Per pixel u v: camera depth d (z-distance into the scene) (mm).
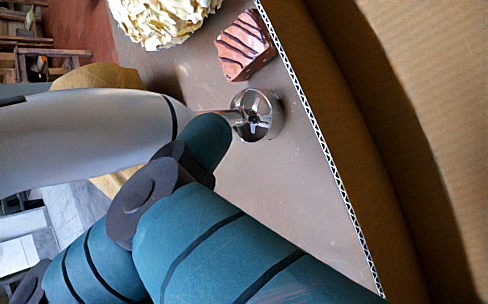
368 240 162
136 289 71
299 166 299
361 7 233
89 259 70
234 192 361
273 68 302
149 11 284
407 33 213
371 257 157
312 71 197
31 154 122
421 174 222
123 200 78
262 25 283
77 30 2733
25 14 3487
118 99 163
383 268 164
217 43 310
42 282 72
